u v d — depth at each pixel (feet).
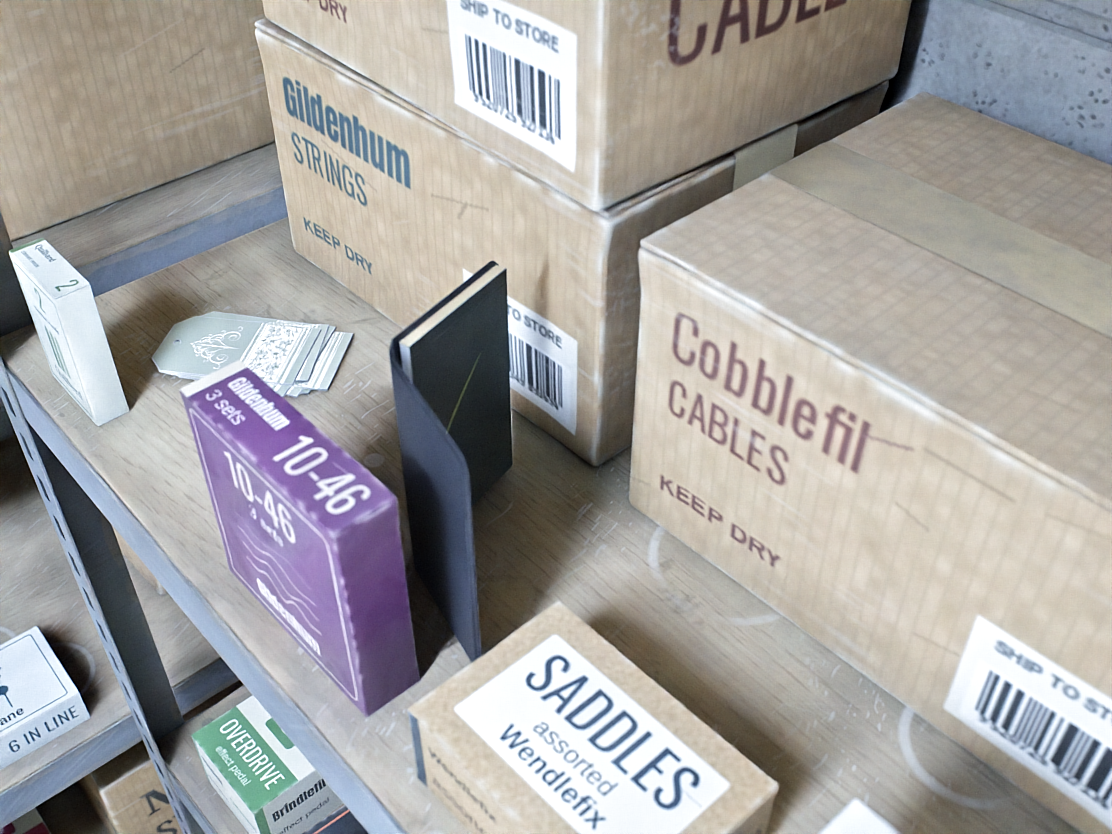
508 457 1.980
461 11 1.706
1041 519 1.321
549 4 1.551
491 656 1.524
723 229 1.646
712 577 1.843
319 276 2.479
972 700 1.547
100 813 4.514
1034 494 1.308
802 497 1.614
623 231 1.724
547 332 1.948
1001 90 1.973
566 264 1.817
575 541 1.901
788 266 1.576
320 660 1.686
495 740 1.428
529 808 1.357
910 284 1.545
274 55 2.206
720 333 1.597
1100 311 1.498
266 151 2.898
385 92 1.982
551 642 1.542
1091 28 1.818
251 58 2.763
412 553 1.880
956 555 1.442
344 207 2.280
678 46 1.584
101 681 3.414
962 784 1.562
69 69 2.469
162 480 2.006
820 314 1.493
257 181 2.785
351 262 2.377
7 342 2.304
